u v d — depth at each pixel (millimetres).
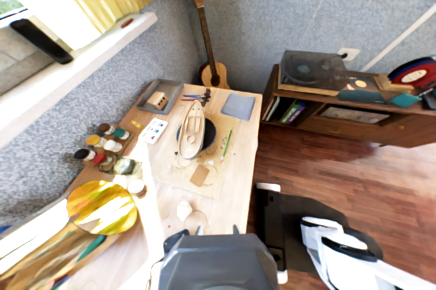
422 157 1101
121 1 406
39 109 295
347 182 1031
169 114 542
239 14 829
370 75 891
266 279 79
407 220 885
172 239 292
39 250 193
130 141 478
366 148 1170
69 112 383
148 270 296
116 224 341
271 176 1086
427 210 907
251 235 126
